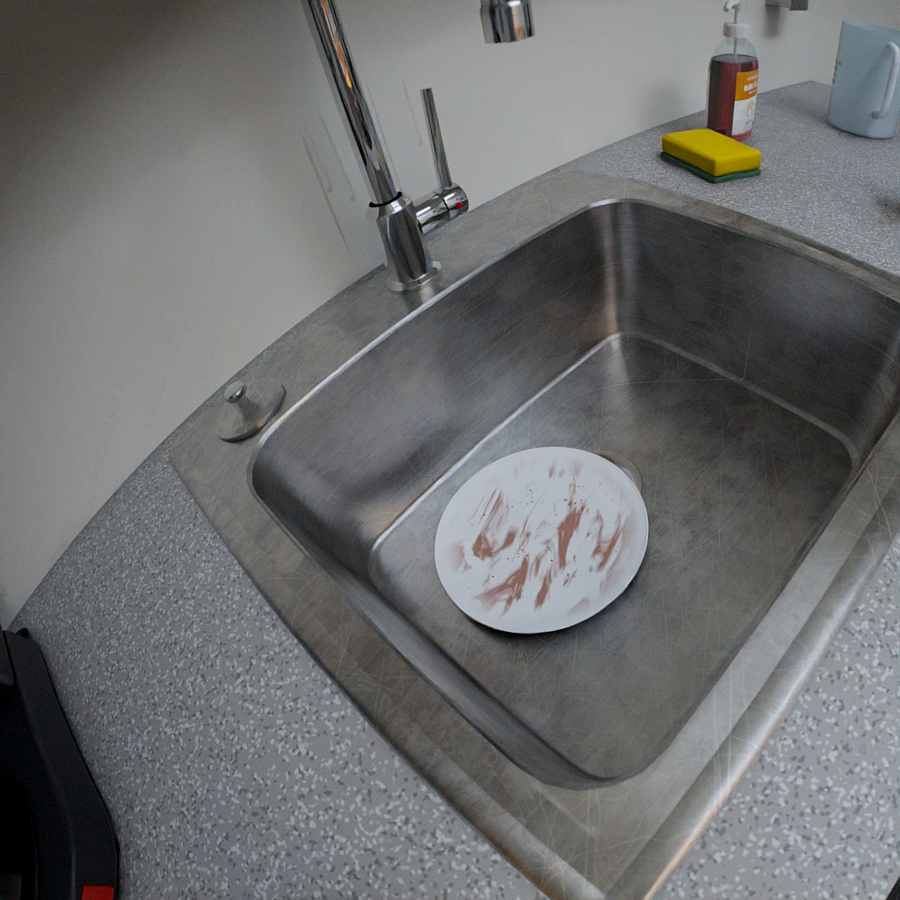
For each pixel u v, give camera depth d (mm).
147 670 257
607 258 513
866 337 428
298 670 257
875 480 297
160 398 324
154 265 259
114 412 294
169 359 313
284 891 208
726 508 495
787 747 237
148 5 131
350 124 261
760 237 418
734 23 404
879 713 242
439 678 283
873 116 533
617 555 464
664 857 215
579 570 463
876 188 487
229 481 314
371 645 260
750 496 500
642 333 602
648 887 210
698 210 442
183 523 304
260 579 277
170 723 243
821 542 280
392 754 239
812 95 675
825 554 277
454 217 382
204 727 243
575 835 221
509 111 413
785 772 233
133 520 309
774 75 662
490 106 393
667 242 480
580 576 460
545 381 564
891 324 402
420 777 233
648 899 208
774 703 242
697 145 468
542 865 214
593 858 217
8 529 249
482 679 430
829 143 552
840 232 431
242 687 253
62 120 141
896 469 301
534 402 560
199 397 356
